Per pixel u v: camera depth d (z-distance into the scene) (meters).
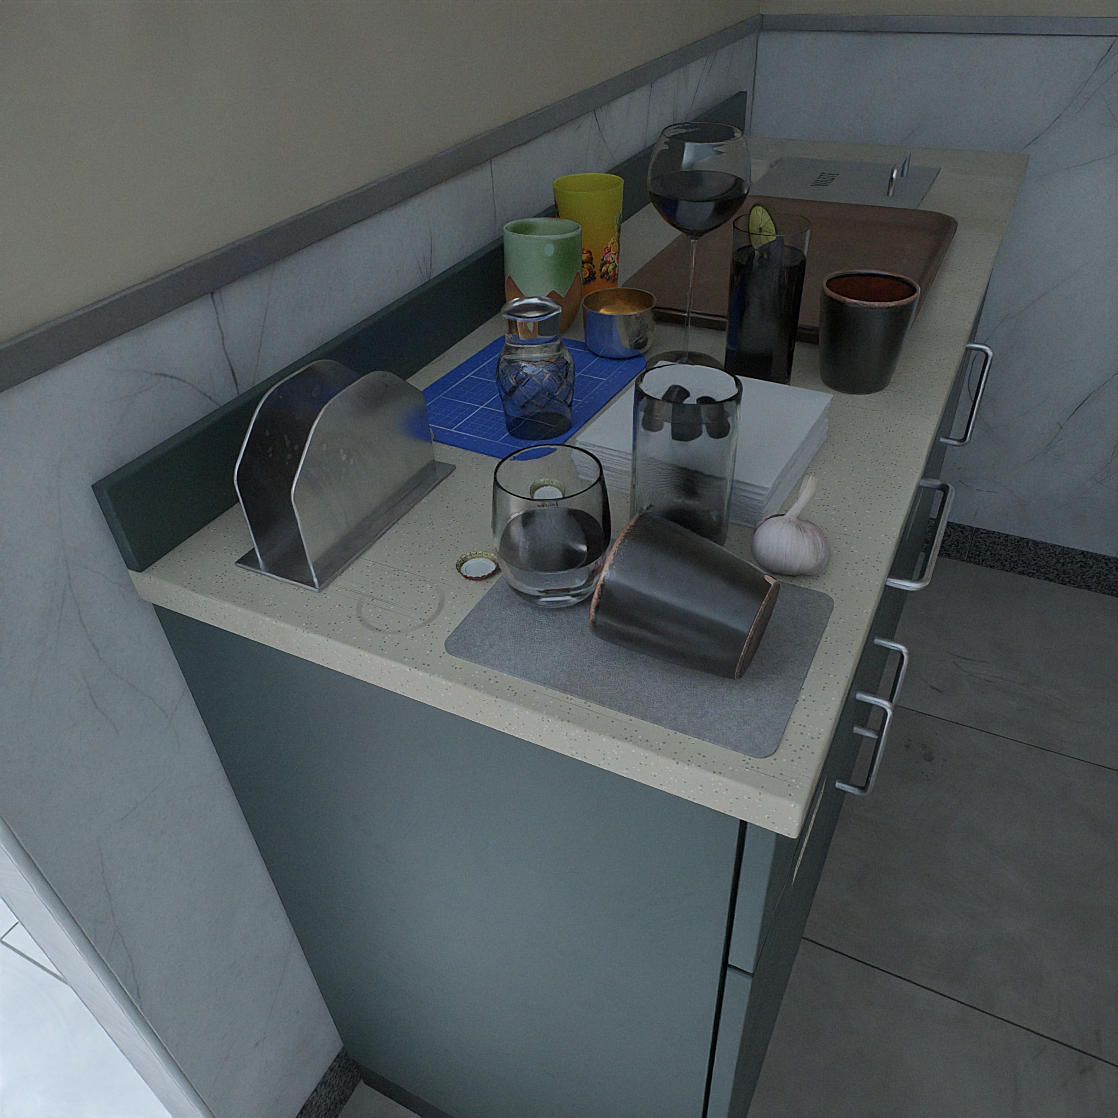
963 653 1.861
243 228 0.696
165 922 0.813
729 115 1.563
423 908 0.788
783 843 0.556
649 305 0.918
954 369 0.864
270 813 0.823
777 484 0.667
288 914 0.962
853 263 1.079
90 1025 1.319
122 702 0.704
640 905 0.615
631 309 0.937
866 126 1.682
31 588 0.609
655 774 0.509
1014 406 1.852
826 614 0.584
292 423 0.653
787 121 1.739
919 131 1.647
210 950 0.882
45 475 0.597
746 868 0.538
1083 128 1.533
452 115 0.898
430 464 0.739
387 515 0.695
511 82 0.978
